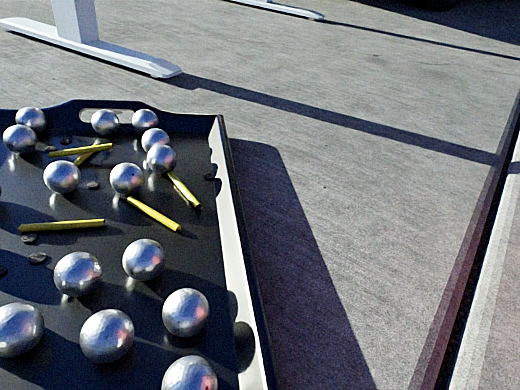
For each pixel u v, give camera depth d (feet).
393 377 1.146
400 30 5.580
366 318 1.312
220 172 1.804
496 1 10.469
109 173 1.769
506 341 1.299
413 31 5.628
